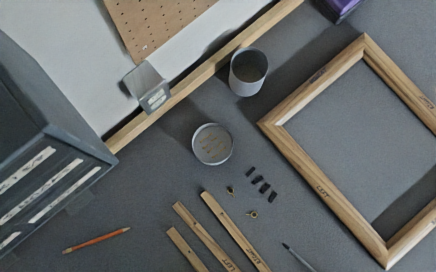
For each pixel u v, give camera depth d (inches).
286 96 39.78
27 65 15.97
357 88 39.95
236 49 38.58
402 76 39.39
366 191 38.50
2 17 16.74
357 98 39.81
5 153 11.11
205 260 37.47
